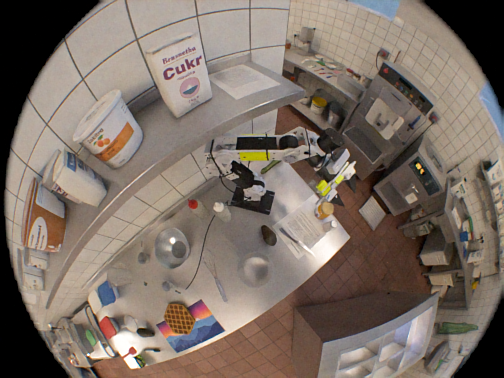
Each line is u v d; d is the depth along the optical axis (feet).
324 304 4.235
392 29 1.641
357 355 1.845
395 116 2.898
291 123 7.211
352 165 1.524
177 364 3.433
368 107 3.528
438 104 2.310
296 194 2.785
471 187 2.174
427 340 1.374
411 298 2.562
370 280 4.809
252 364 3.729
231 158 1.399
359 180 6.242
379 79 2.650
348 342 1.806
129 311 1.897
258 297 2.201
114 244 1.946
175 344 1.790
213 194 2.752
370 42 2.927
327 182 1.551
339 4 2.127
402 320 1.821
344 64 4.782
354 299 4.171
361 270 4.963
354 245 5.294
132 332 1.727
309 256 2.431
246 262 2.345
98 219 0.661
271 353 3.928
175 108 0.802
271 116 2.272
